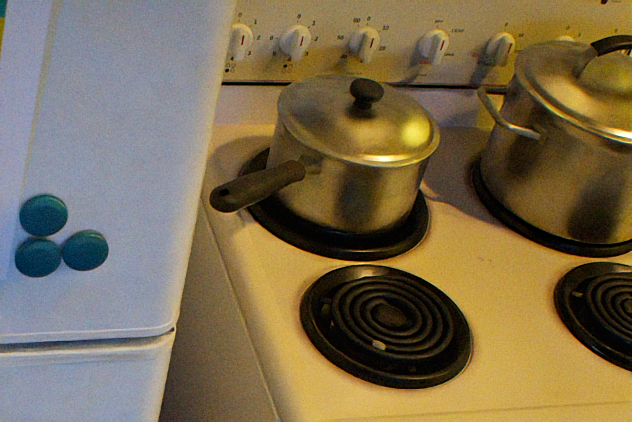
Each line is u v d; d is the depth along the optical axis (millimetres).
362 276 1146
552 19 1281
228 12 604
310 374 1045
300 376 1038
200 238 1279
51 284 727
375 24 1253
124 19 589
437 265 1181
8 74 603
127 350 785
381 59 1291
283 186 1082
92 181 669
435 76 1321
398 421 1010
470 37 1285
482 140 1370
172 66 616
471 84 1338
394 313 1094
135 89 624
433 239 1212
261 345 1082
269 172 1074
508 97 1206
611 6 1278
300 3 1218
